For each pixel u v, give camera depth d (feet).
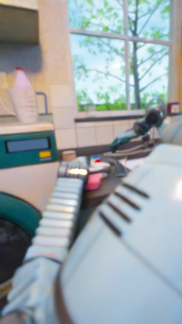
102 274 0.379
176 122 0.631
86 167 1.379
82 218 2.008
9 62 3.045
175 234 0.371
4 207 1.668
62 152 3.683
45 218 0.969
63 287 0.426
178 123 0.618
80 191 1.194
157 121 1.878
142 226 0.394
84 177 1.336
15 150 1.714
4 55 2.997
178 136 0.579
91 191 2.094
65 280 0.435
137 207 0.424
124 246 0.387
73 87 4.031
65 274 0.451
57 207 1.038
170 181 0.434
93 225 0.493
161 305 0.336
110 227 0.431
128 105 4.759
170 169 0.472
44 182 1.910
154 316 0.333
